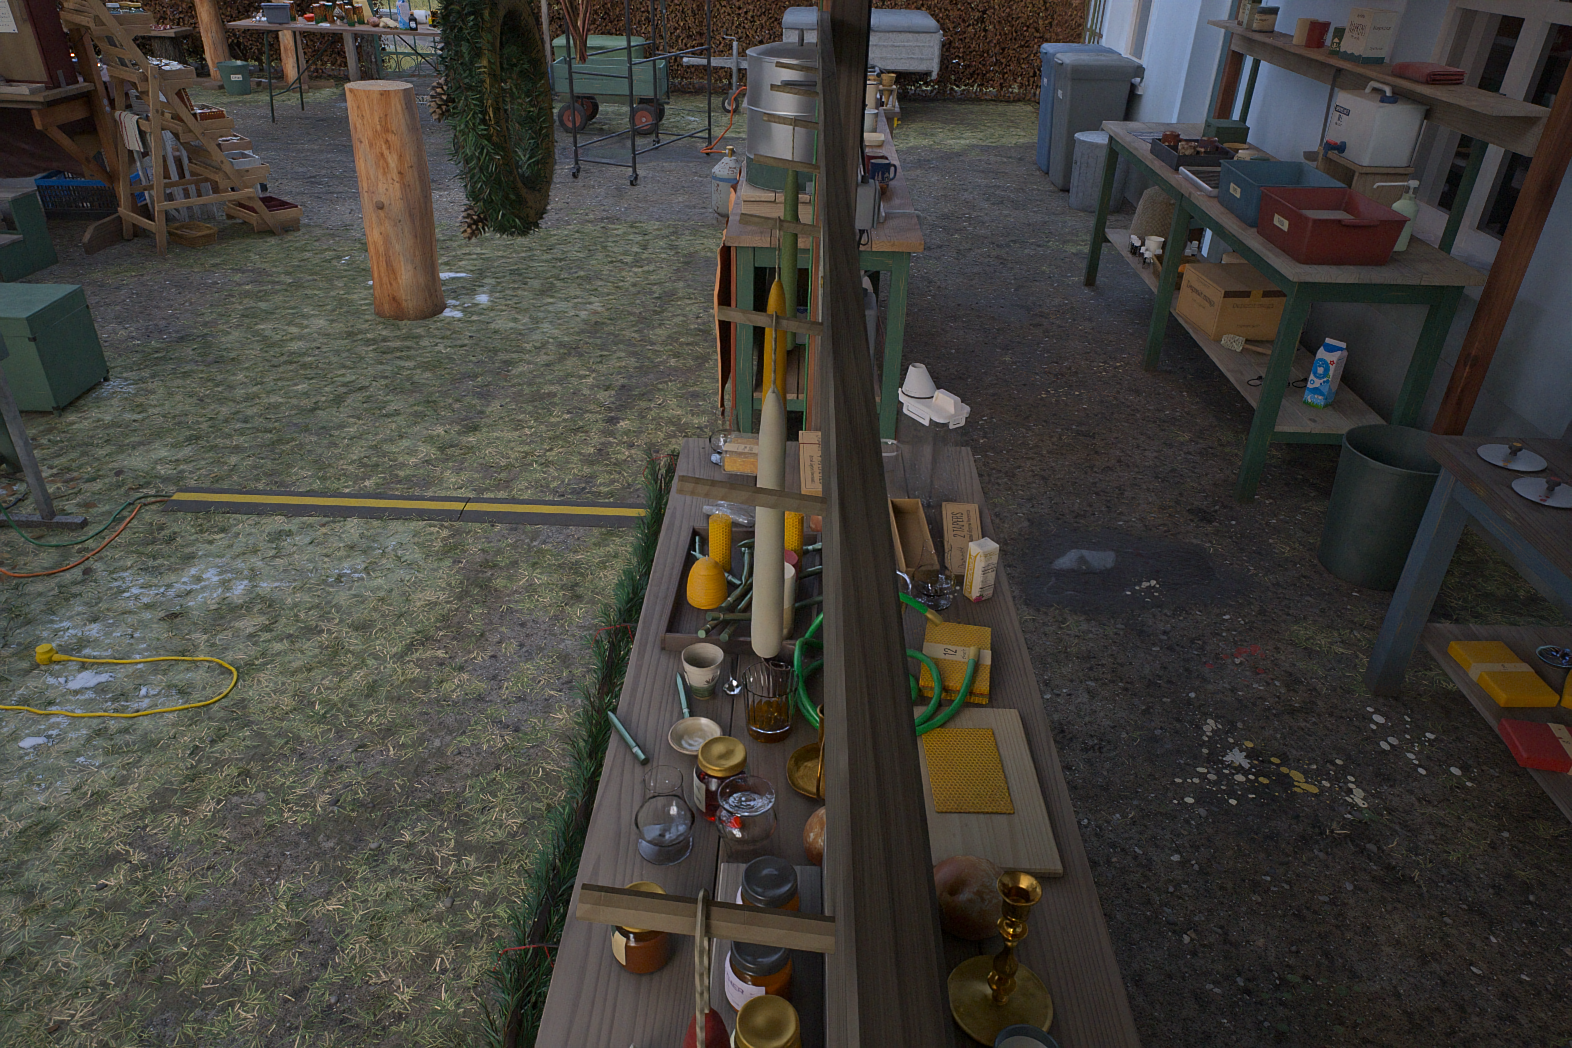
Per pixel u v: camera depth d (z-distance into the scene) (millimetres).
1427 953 2203
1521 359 3507
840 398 457
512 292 5625
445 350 4899
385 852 2354
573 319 5298
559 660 2951
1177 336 5299
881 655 302
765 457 656
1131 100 7768
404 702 2785
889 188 3968
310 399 4395
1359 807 2550
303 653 2952
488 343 4988
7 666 2878
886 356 3587
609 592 3243
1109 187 5705
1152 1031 2031
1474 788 2618
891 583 335
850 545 354
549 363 4786
